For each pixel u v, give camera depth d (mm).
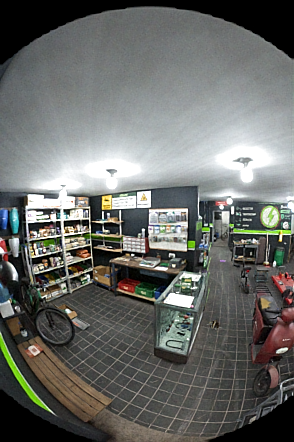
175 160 1413
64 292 2868
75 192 3125
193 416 472
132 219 3433
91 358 1329
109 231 3653
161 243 3122
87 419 272
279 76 165
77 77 316
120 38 164
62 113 530
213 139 896
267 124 537
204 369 1146
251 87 316
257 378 648
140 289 2880
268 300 1418
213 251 7051
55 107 463
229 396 619
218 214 10373
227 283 3513
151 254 3278
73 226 3582
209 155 1210
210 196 4223
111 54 236
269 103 362
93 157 1245
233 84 340
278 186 1948
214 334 1781
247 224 4946
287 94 235
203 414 469
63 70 250
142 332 1986
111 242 3788
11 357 275
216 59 231
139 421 457
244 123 612
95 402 485
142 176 2082
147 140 985
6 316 845
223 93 418
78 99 458
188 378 1048
